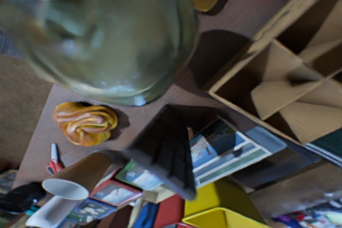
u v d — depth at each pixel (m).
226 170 0.167
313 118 0.148
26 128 1.309
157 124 0.115
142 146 0.072
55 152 0.319
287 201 0.924
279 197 0.905
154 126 0.106
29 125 1.284
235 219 0.642
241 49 0.160
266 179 1.217
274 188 0.854
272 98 0.137
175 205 0.655
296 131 0.152
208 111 0.229
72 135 0.226
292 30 0.142
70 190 0.246
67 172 0.218
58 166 0.343
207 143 0.186
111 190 0.314
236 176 1.227
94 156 0.275
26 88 1.061
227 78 0.106
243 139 0.140
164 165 0.077
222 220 0.656
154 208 0.787
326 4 0.102
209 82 0.169
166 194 0.722
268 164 1.107
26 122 1.265
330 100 0.127
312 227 1.243
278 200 0.926
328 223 1.208
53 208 0.316
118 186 0.302
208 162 0.157
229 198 0.541
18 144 1.455
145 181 0.282
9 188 1.511
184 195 0.084
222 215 0.685
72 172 0.219
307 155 0.801
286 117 0.179
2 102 1.156
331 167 0.712
